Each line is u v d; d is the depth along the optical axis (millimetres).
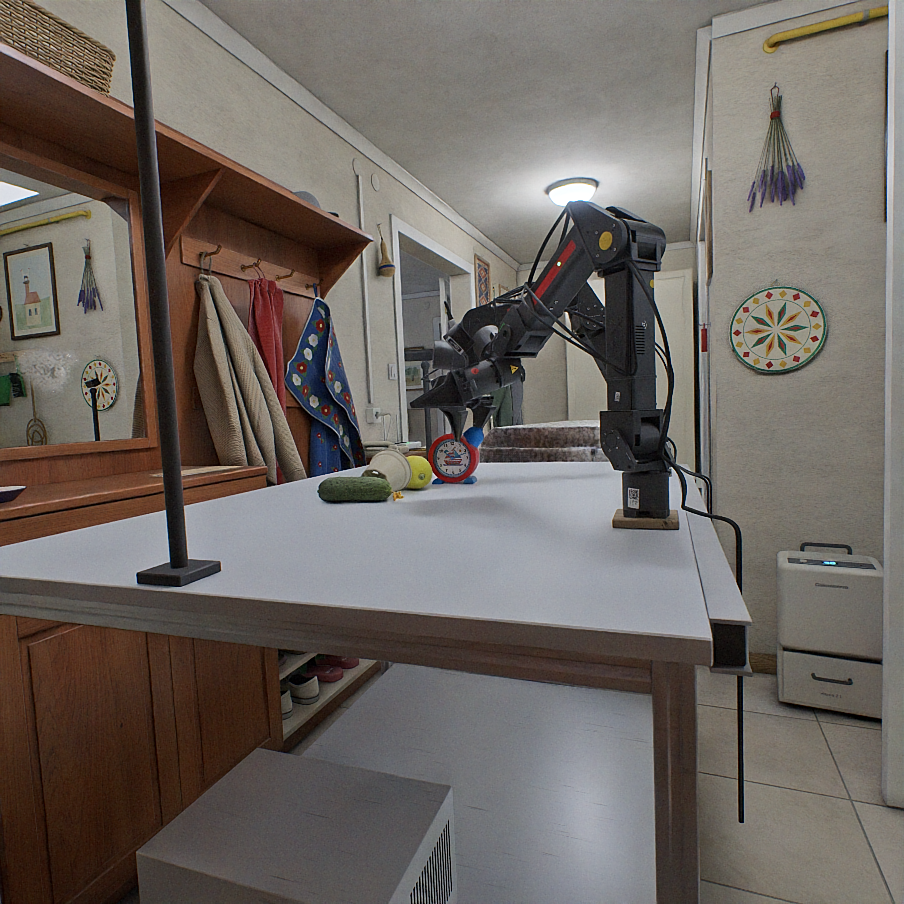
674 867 441
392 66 2275
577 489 1131
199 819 914
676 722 432
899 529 1415
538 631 446
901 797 1459
